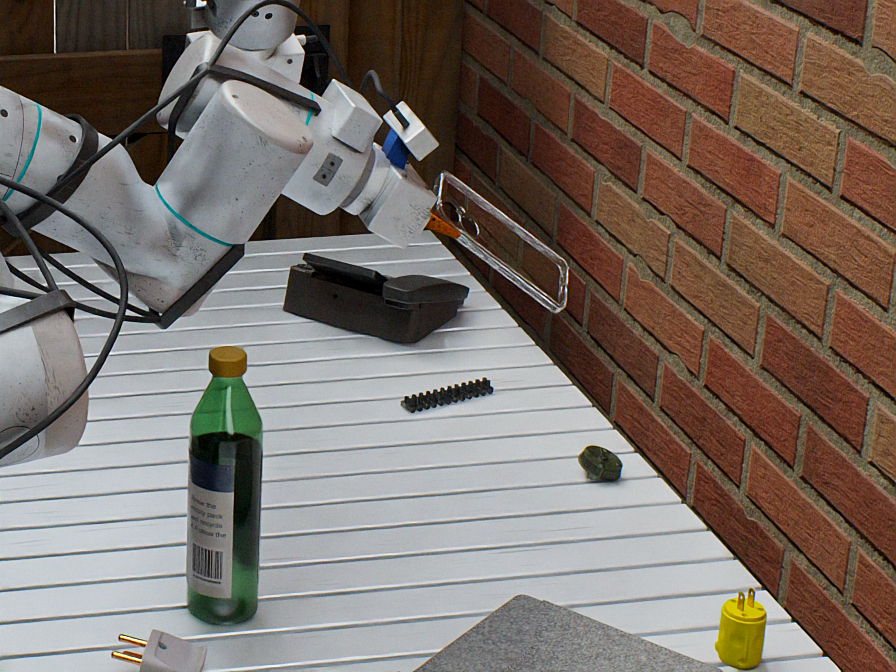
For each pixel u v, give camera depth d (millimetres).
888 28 1847
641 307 2424
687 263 2292
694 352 2286
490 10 2889
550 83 2676
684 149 2284
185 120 1883
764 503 2138
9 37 2869
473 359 2436
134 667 1814
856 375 1936
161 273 1842
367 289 2529
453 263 2731
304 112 1896
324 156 1898
